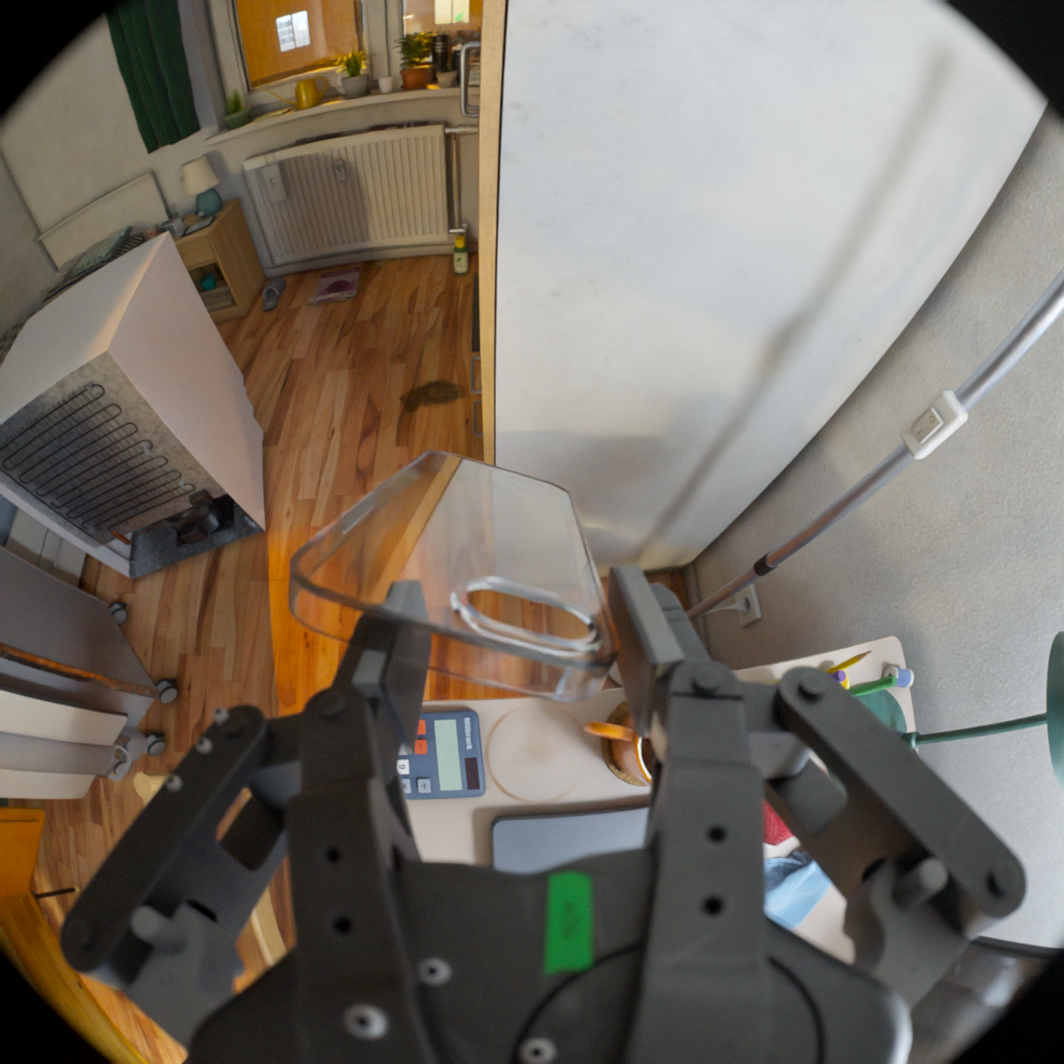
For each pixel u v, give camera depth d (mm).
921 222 265
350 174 1346
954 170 190
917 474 452
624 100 221
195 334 889
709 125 233
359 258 1865
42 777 449
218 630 1095
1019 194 162
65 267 1062
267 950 318
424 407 1478
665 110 226
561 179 291
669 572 1280
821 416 607
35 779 427
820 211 292
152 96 622
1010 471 294
